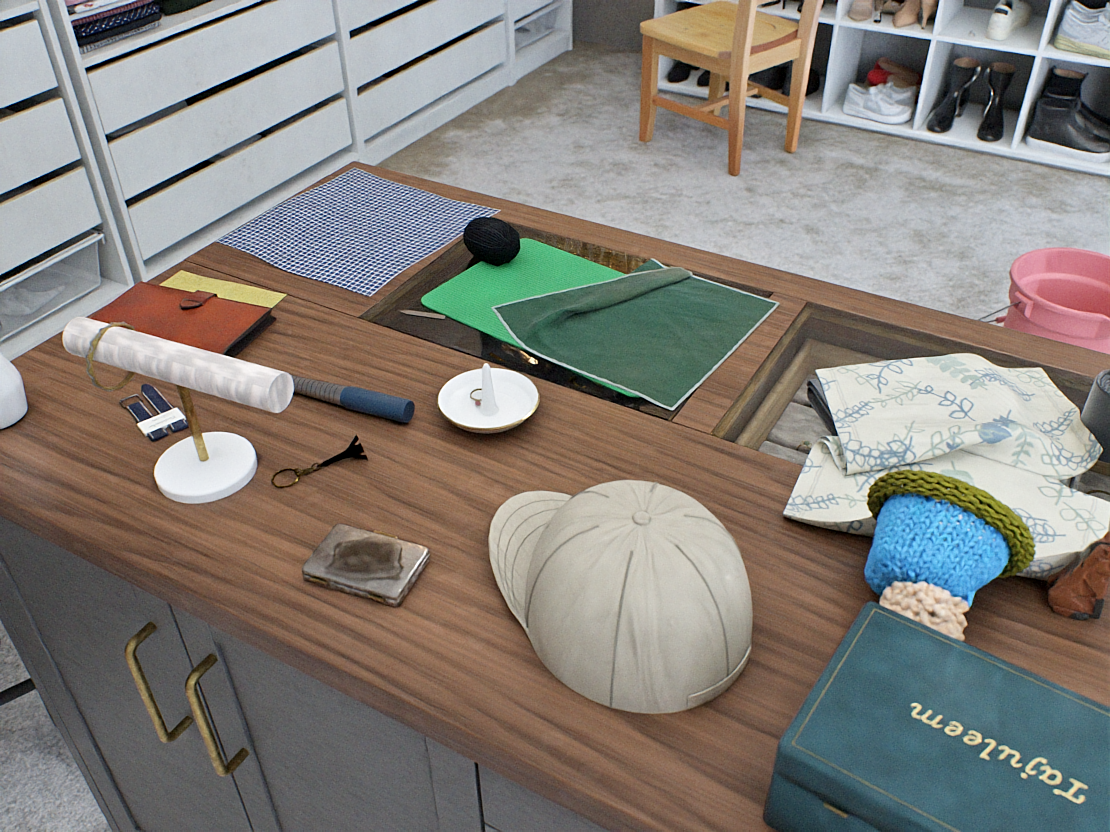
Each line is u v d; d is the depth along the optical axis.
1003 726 0.698
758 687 0.840
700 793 0.766
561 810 0.835
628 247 1.412
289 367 1.200
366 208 1.512
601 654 0.801
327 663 0.868
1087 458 1.039
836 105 4.033
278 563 0.955
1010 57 3.908
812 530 0.980
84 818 1.741
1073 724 0.698
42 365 1.210
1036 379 1.160
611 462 1.060
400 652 0.872
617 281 1.331
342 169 1.619
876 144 3.833
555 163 3.737
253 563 0.956
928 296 2.997
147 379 1.185
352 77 3.470
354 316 1.286
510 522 0.958
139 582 0.976
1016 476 1.033
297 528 0.991
